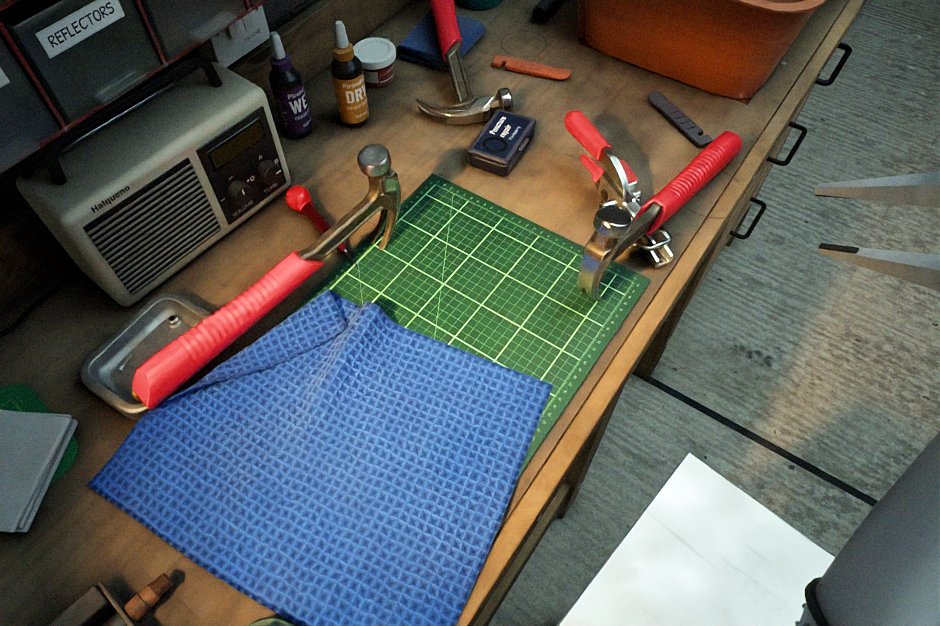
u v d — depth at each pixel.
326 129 0.867
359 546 0.546
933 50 2.398
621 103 0.878
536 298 0.691
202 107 0.665
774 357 1.674
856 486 1.474
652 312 0.680
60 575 0.547
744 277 1.825
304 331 0.670
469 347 0.659
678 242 0.734
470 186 0.796
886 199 0.519
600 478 1.505
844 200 1.981
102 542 0.561
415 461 0.588
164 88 0.677
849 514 1.439
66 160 0.625
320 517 0.561
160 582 0.523
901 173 2.039
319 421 0.608
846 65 2.363
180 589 0.537
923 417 1.565
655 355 1.555
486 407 0.617
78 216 0.591
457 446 0.595
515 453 0.589
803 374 1.643
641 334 0.665
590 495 1.482
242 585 0.534
